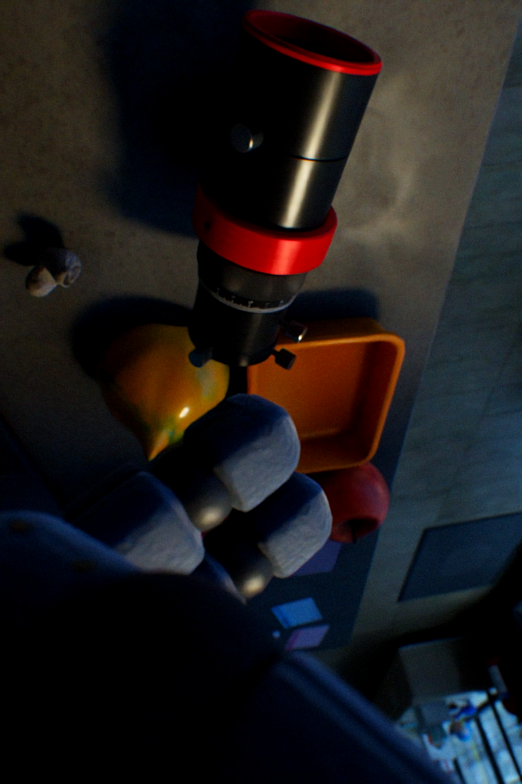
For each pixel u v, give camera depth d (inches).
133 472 3.30
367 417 15.19
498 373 73.23
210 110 9.04
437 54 8.95
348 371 14.41
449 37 8.79
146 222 10.37
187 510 3.24
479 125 9.99
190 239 10.80
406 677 154.93
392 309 13.13
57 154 9.17
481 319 64.73
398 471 88.70
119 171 9.56
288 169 6.76
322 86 6.08
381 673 195.88
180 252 10.99
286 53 5.90
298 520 3.75
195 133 9.28
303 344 11.89
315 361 13.91
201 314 8.98
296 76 6.02
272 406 3.51
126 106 8.78
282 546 3.73
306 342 11.88
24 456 14.63
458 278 59.26
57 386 13.26
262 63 6.10
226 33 8.24
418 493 95.62
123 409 11.56
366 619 145.28
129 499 3.09
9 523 2.04
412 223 11.36
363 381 14.68
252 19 6.38
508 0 8.52
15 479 2.44
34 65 8.15
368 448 15.66
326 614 29.39
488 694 151.81
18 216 9.88
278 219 7.26
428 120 9.76
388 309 13.11
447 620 158.44
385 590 130.53
